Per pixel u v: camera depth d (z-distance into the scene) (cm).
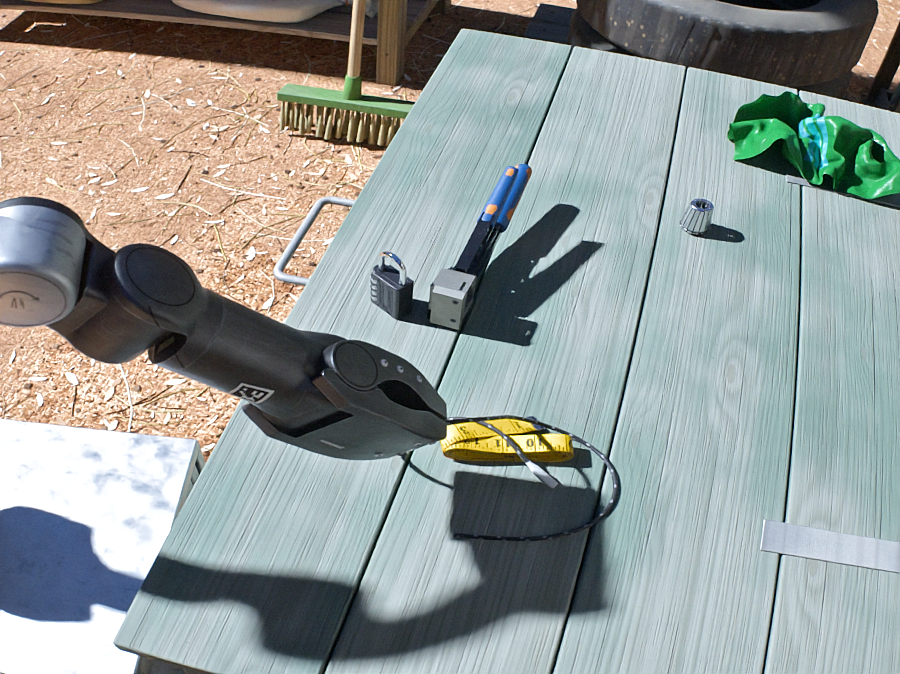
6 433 90.5
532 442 79.2
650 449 81.5
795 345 90.8
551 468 79.7
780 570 73.7
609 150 110.8
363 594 70.8
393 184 104.2
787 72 167.1
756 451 81.7
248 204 184.5
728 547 74.9
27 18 237.1
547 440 79.2
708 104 119.5
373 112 191.8
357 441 67.2
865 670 67.1
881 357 90.2
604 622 70.0
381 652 67.5
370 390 66.0
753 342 90.7
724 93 121.8
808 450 82.0
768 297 95.2
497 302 92.6
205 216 181.7
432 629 69.0
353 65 186.6
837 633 69.5
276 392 61.9
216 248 175.6
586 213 102.5
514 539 74.4
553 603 71.0
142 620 67.9
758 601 71.5
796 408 85.5
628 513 76.9
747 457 81.3
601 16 175.6
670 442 82.1
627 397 85.3
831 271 98.5
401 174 105.5
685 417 84.0
